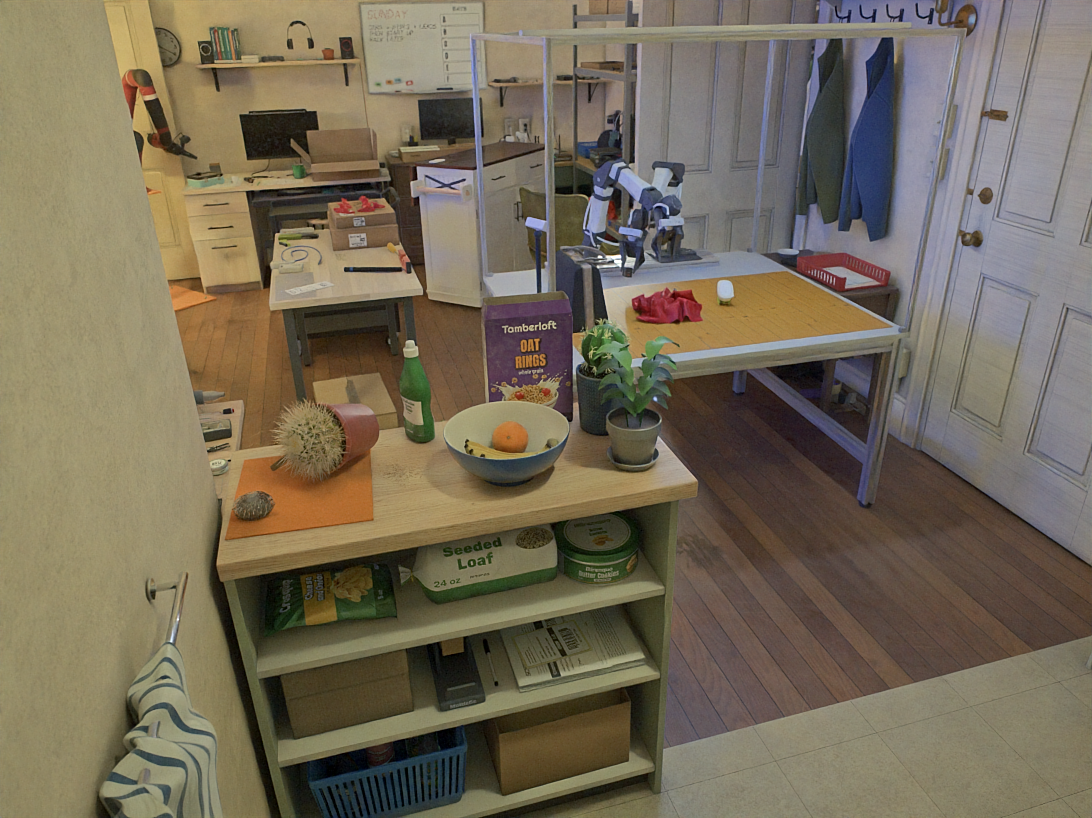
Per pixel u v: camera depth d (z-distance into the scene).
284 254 3.841
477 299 5.235
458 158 5.172
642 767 1.938
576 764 1.901
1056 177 2.677
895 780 2.003
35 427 0.718
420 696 1.758
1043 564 2.774
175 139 5.664
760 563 2.810
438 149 5.963
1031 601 2.601
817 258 3.727
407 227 6.125
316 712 1.641
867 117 3.337
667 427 3.752
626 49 4.813
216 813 0.860
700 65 3.706
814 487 3.254
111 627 0.846
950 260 3.163
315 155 5.842
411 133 6.243
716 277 3.413
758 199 3.657
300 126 5.844
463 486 1.577
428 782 1.852
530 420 1.687
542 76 6.387
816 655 2.401
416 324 5.085
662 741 1.906
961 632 2.478
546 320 1.701
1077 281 2.649
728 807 1.944
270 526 1.458
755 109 3.881
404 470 1.637
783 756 2.075
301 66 5.880
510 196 5.330
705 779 2.017
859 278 3.575
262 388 4.235
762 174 3.611
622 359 1.490
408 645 1.578
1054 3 2.594
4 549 0.621
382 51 5.980
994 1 2.795
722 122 3.849
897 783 1.995
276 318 5.238
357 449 1.608
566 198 4.351
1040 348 2.826
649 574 1.748
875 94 3.299
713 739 2.128
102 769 0.761
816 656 2.398
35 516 0.690
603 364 1.597
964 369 3.206
